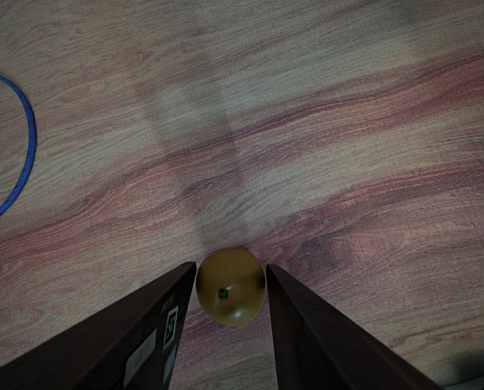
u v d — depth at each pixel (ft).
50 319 0.563
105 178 0.587
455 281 0.424
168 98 0.584
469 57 0.469
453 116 0.460
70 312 0.556
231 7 0.585
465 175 0.443
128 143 0.588
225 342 0.483
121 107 0.606
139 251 0.544
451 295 0.422
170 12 0.617
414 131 0.470
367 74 0.502
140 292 0.231
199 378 0.483
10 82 0.669
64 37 0.674
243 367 0.470
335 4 0.536
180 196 0.544
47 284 0.577
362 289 0.450
